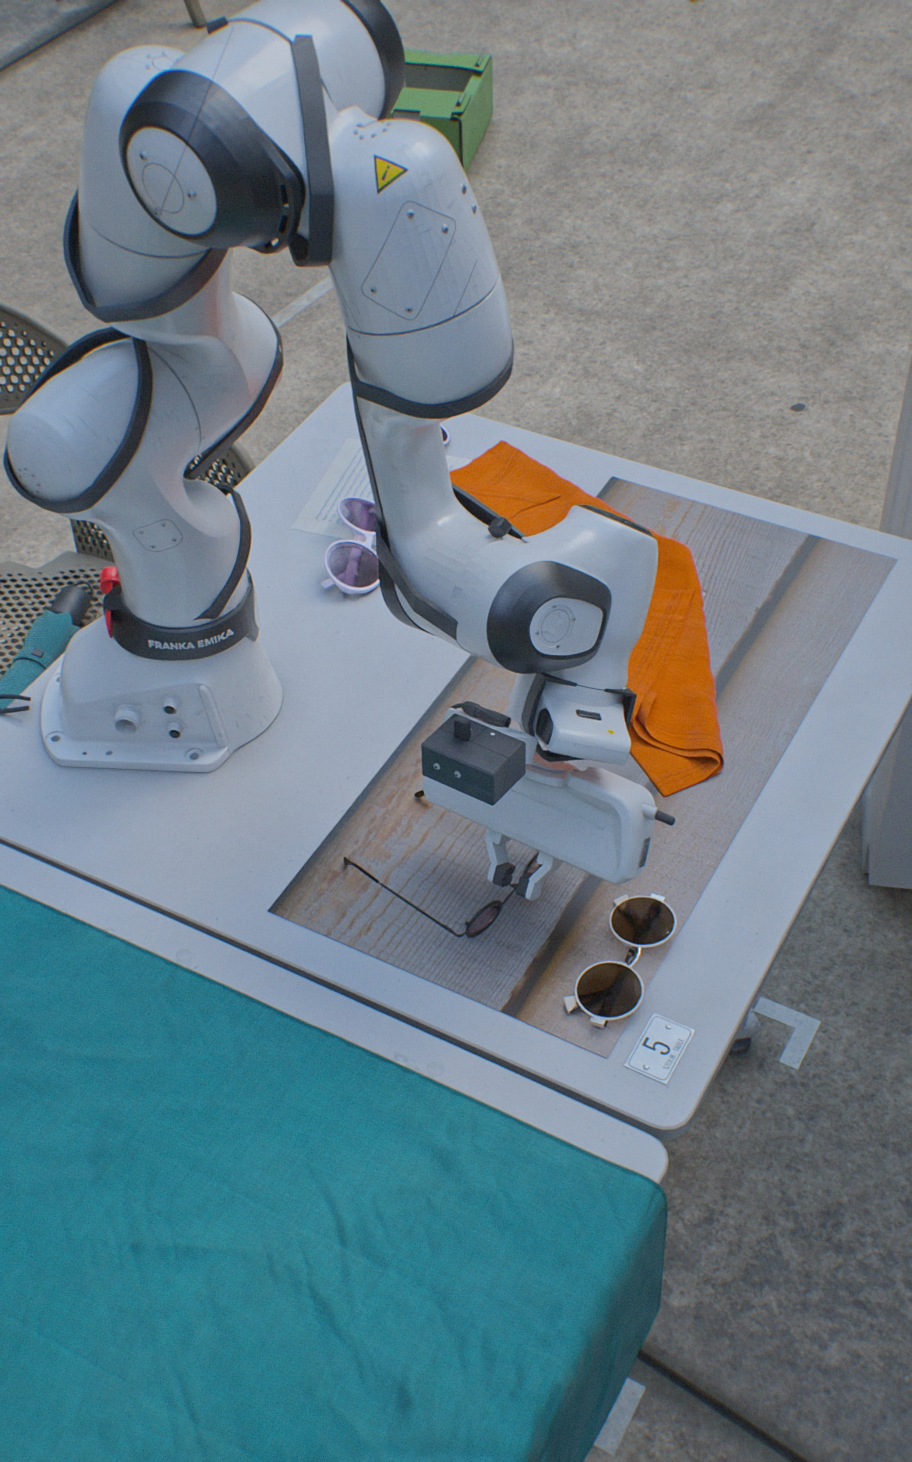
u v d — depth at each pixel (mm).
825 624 1692
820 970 2316
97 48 4383
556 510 1825
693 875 1474
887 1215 2065
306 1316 1208
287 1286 1224
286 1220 1259
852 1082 2193
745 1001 1382
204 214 1083
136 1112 1328
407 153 1086
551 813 1405
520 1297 1213
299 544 1810
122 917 1464
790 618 1700
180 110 1053
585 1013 1377
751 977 1398
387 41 1148
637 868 1391
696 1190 2094
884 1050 2225
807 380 3283
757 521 1809
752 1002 1393
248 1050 1364
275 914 1460
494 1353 1185
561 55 4282
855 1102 2173
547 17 4433
